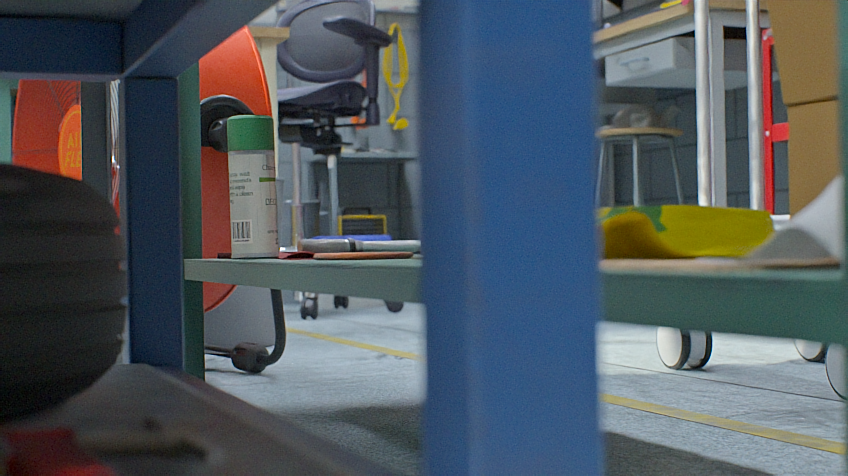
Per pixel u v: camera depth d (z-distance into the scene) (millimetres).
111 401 865
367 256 1426
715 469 1310
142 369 1091
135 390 930
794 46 910
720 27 3604
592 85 434
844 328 524
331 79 4637
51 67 1131
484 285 419
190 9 858
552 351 428
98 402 860
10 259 704
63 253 743
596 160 435
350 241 1927
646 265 711
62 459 503
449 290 434
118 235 833
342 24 4121
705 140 2421
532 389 425
